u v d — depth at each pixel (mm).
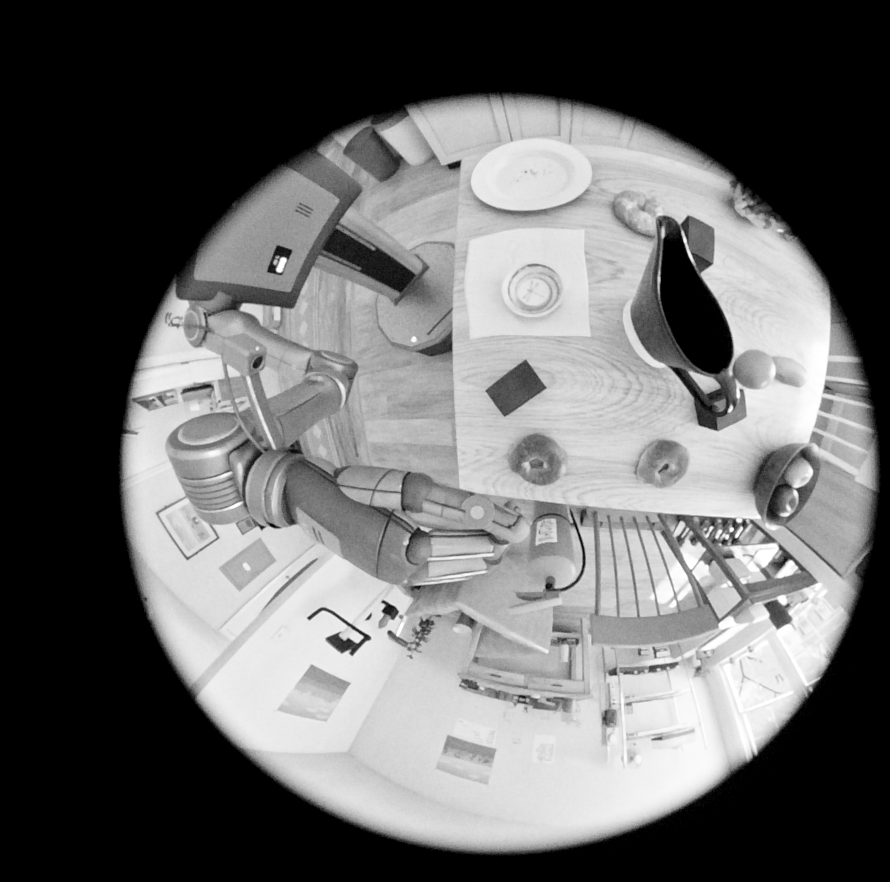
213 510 55
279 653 463
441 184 441
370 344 1022
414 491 103
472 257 209
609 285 191
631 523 1025
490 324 258
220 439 54
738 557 608
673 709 782
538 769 597
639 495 318
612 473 315
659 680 1142
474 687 1167
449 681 1426
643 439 277
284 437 130
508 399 258
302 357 231
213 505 54
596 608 416
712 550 615
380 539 88
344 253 294
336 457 1558
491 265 213
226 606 684
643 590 1382
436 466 1303
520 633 788
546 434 316
